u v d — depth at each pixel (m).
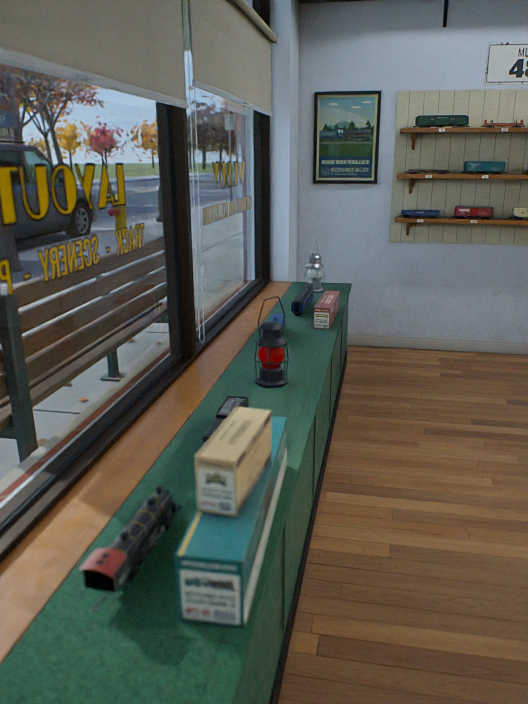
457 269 4.315
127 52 1.666
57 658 1.007
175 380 2.299
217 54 2.531
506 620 1.851
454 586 2.005
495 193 4.089
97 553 1.128
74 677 0.969
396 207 4.248
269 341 2.177
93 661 1.001
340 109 4.115
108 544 1.314
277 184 3.983
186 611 1.084
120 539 1.188
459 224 4.201
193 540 1.085
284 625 1.635
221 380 2.297
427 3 3.811
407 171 4.079
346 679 1.644
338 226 4.383
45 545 1.309
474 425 3.229
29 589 1.173
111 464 1.663
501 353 4.431
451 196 4.152
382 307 4.513
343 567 2.106
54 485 1.519
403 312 4.493
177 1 2.031
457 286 4.353
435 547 2.210
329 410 2.943
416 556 2.161
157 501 1.326
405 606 1.916
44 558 1.266
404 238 4.307
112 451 1.738
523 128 3.785
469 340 4.455
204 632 1.065
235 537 1.093
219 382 2.277
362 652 1.736
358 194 4.283
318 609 1.907
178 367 2.387
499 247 4.209
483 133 3.983
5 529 1.335
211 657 1.010
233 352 2.632
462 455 2.902
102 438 1.778
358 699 1.581
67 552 1.286
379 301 4.502
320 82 4.092
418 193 4.189
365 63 3.998
